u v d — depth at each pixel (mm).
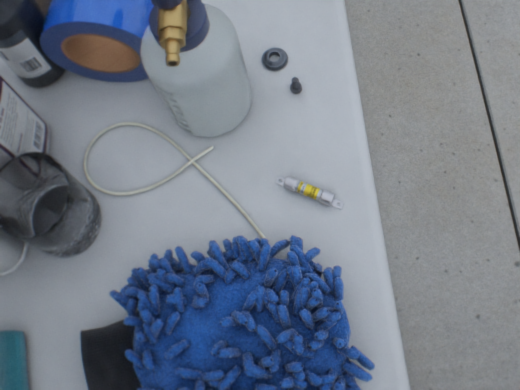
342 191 661
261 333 542
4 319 573
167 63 491
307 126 687
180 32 496
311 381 537
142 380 538
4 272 587
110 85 688
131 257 614
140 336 527
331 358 560
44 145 633
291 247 596
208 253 609
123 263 611
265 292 560
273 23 735
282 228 640
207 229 633
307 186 647
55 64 662
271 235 636
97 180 643
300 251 594
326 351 561
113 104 679
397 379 590
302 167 668
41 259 603
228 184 654
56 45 610
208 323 557
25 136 587
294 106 695
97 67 661
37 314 580
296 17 740
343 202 656
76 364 565
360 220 650
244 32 727
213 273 585
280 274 573
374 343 602
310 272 592
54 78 674
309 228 643
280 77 708
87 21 571
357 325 607
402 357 603
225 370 541
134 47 617
